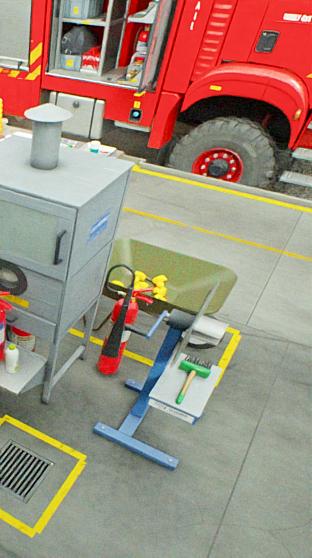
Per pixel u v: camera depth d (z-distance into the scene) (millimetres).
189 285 3106
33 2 5096
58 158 1959
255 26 4217
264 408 2794
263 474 2465
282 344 3212
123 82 4734
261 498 2364
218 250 4104
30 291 2192
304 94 4313
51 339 2328
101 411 2771
